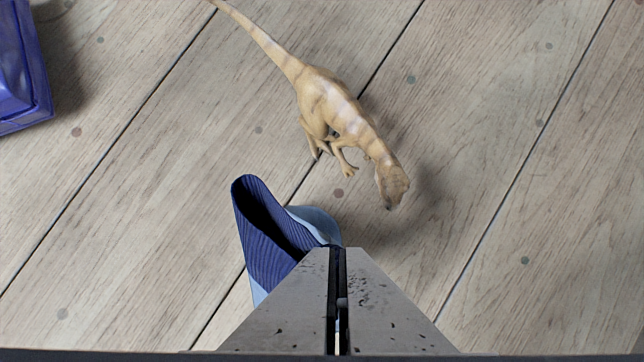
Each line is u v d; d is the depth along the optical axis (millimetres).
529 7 415
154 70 391
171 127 382
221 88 390
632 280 370
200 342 351
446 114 392
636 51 410
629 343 360
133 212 368
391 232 371
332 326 93
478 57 403
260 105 388
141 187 372
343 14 407
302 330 81
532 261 371
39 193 368
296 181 377
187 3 405
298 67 313
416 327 82
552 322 362
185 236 366
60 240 362
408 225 373
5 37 324
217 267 362
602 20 421
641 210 382
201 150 379
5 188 368
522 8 414
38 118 353
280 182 376
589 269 371
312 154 378
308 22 405
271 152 381
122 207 368
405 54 402
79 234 363
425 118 391
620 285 369
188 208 370
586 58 407
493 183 382
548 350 357
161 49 395
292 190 376
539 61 405
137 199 370
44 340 347
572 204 381
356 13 408
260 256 147
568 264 371
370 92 394
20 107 327
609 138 393
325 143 379
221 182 375
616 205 382
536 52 406
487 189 381
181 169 376
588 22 414
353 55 400
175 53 395
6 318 349
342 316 93
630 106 399
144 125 382
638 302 367
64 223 364
